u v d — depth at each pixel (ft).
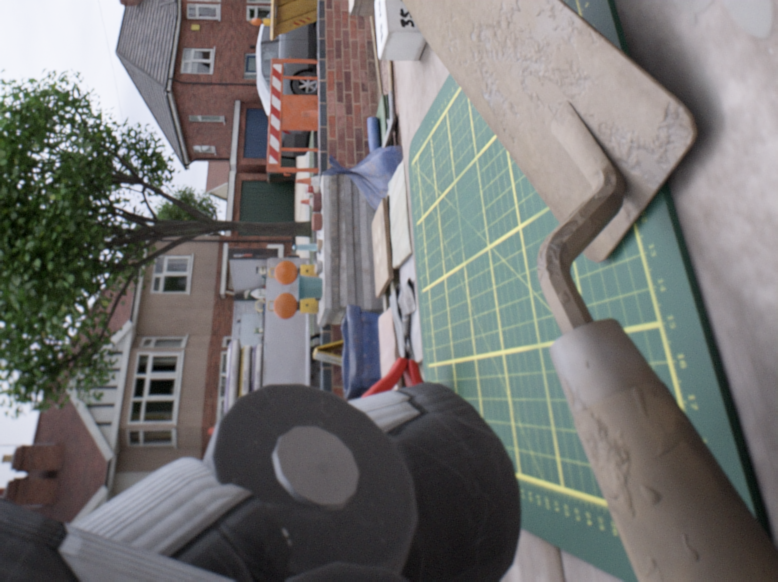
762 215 0.515
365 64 19.144
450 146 1.402
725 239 0.556
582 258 0.792
